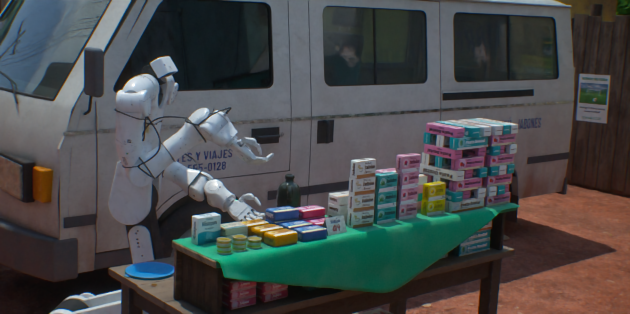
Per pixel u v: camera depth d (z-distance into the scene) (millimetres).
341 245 2690
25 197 3952
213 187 3269
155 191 3262
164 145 3016
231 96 4445
